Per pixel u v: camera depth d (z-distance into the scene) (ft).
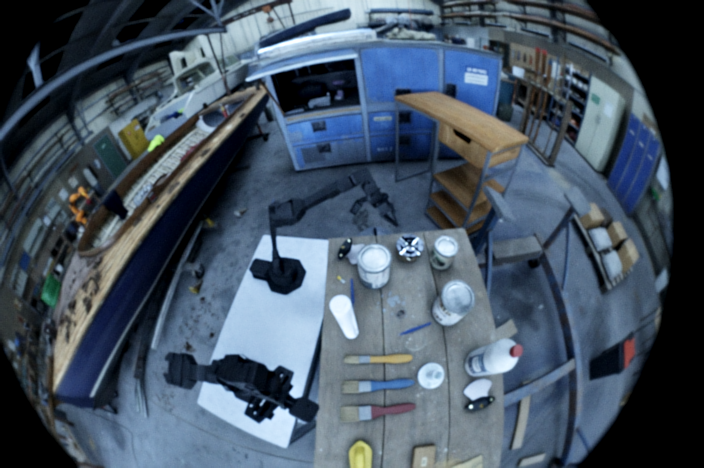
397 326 2.030
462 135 4.184
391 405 1.505
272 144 11.612
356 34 4.603
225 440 2.924
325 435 1.393
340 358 1.923
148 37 4.059
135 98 21.081
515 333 3.394
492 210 2.938
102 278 2.728
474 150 3.371
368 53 5.034
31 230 6.080
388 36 5.566
